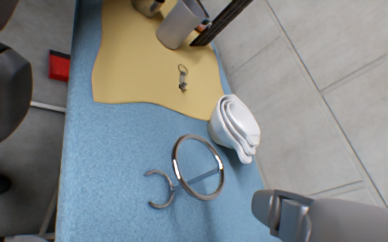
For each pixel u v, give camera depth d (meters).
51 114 1.171
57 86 1.269
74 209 0.226
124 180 0.275
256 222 0.389
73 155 0.253
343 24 0.519
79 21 0.362
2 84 0.435
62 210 0.225
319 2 0.571
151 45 0.451
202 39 0.547
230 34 0.786
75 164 0.249
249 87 0.681
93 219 0.233
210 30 0.527
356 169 0.450
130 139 0.310
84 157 0.258
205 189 0.352
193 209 0.319
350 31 0.505
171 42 0.470
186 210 0.311
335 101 0.500
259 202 0.149
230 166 0.421
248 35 0.724
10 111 0.493
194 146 0.385
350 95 0.481
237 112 0.430
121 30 0.414
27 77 0.485
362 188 0.436
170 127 0.371
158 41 0.474
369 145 0.441
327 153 0.492
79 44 0.338
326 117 0.508
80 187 0.240
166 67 0.446
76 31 0.353
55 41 1.409
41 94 1.189
